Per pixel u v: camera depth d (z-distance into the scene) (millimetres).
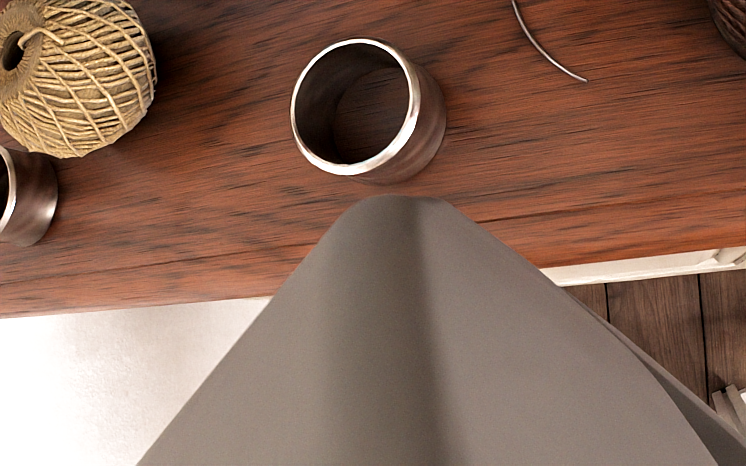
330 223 250
